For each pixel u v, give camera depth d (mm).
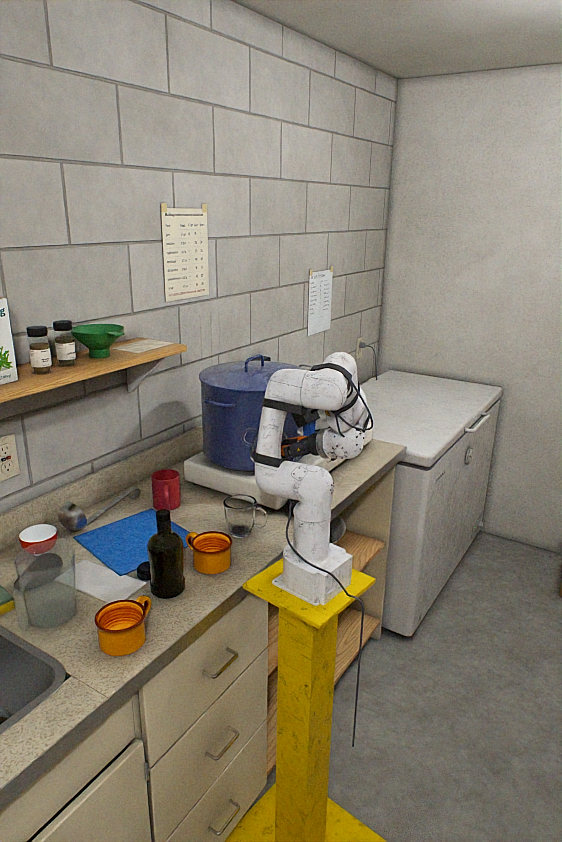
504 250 2927
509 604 2778
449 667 2390
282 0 1861
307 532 1270
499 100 2758
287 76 2195
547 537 3213
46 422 1594
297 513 1273
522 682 2320
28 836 1017
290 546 1283
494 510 3333
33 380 1353
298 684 1397
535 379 3018
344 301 2949
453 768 1958
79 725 1024
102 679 1116
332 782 1904
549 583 2940
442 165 2971
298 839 1559
